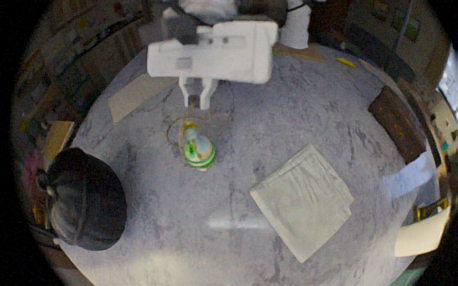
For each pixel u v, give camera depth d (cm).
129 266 13.9
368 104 41.9
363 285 9.1
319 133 33.2
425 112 48.9
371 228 18.3
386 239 15.0
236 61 15.2
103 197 13.6
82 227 7.5
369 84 51.8
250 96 39.9
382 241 15.1
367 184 24.8
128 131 32.5
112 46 129.0
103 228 11.2
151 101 39.0
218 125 34.0
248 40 13.9
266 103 38.4
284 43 61.2
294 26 52.0
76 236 6.0
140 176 25.9
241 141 31.6
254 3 208.1
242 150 30.4
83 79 105.4
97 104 39.9
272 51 56.2
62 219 5.2
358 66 63.1
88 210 9.7
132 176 25.7
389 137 32.9
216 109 36.8
